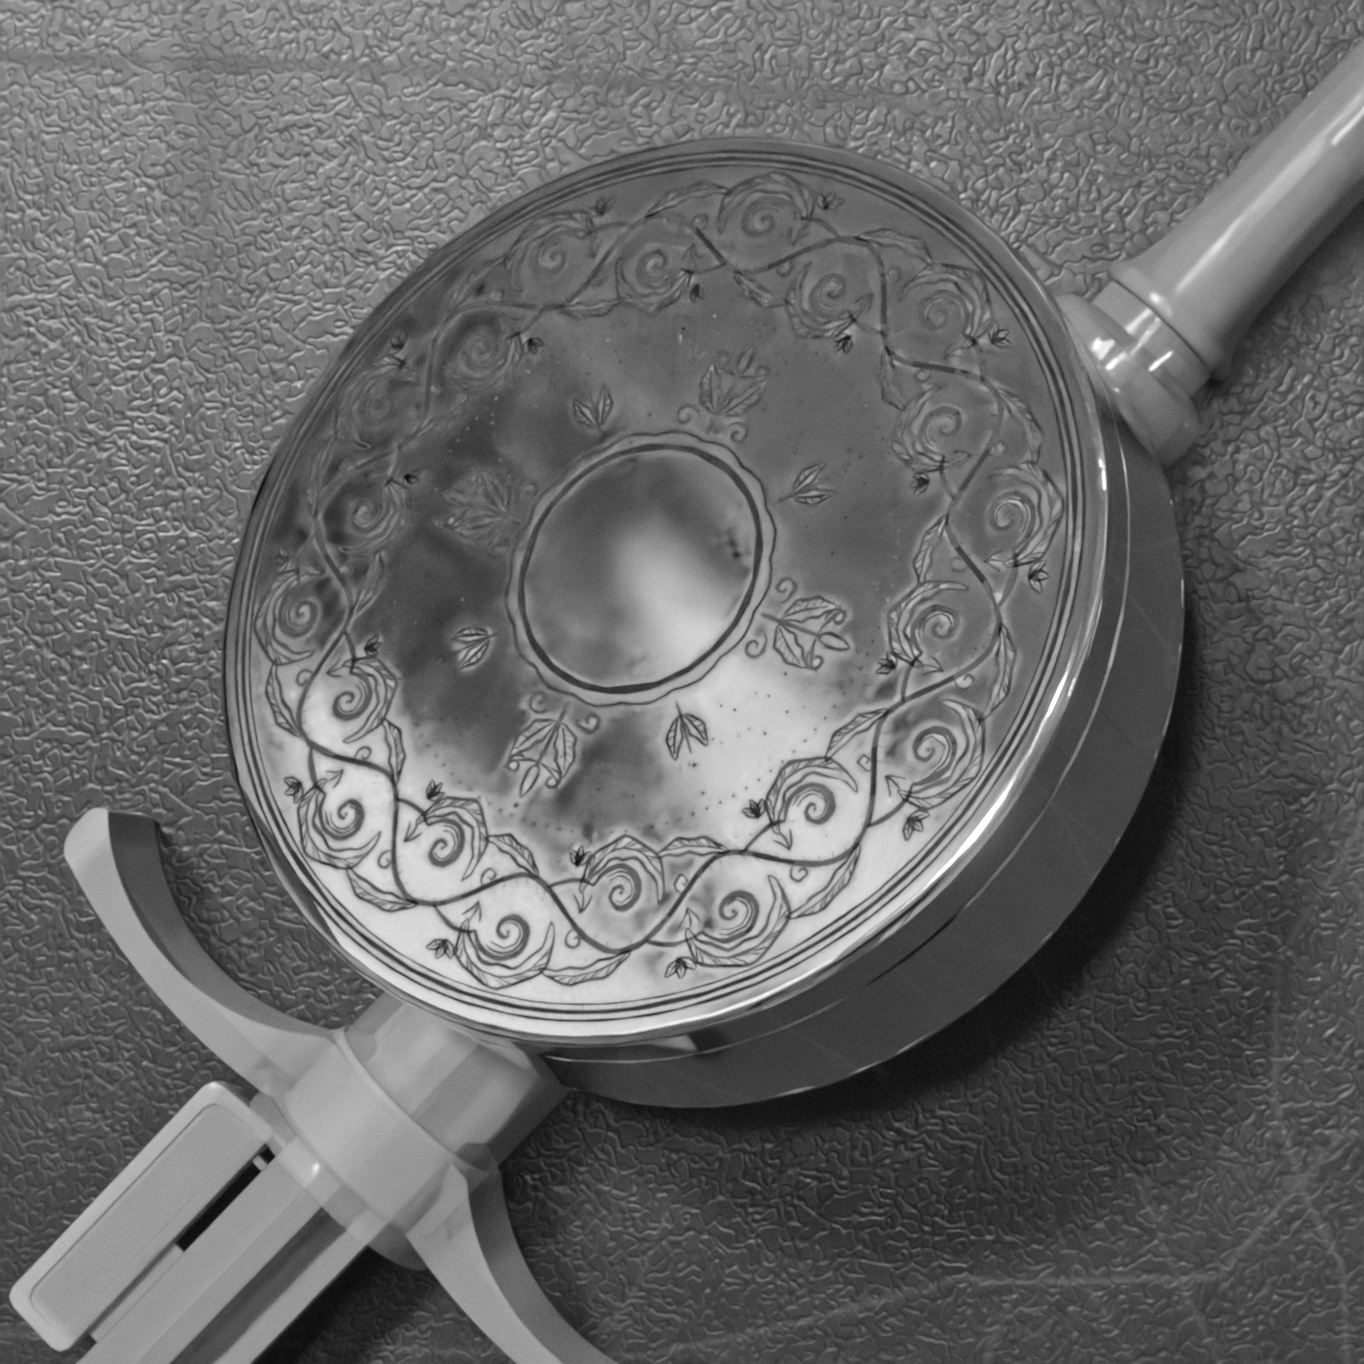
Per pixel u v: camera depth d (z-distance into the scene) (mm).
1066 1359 203
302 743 191
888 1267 205
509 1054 186
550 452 191
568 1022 178
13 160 213
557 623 187
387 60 210
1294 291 203
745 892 176
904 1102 205
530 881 182
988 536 177
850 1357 205
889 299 185
